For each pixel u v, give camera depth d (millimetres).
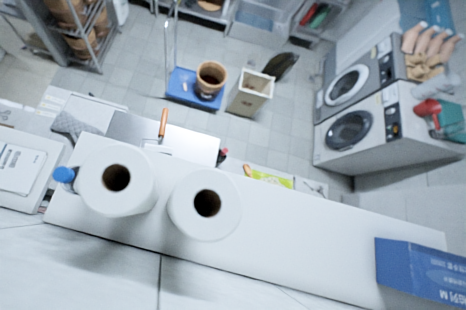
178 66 2135
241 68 2390
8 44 2158
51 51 1950
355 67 1811
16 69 2083
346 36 2243
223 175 214
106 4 2080
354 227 443
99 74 2167
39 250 237
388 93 1485
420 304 410
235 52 2450
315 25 2396
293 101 2330
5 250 211
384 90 1503
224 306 221
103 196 195
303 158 2131
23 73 2078
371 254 429
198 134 612
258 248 409
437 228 1277
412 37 1471
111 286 195
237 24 2339
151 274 261
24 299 138
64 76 2117
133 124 600
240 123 2173
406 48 1492
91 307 150
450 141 1317
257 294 301
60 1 1467
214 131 2113
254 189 444
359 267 419
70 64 2148
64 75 2120
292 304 299
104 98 2091
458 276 368
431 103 1327
